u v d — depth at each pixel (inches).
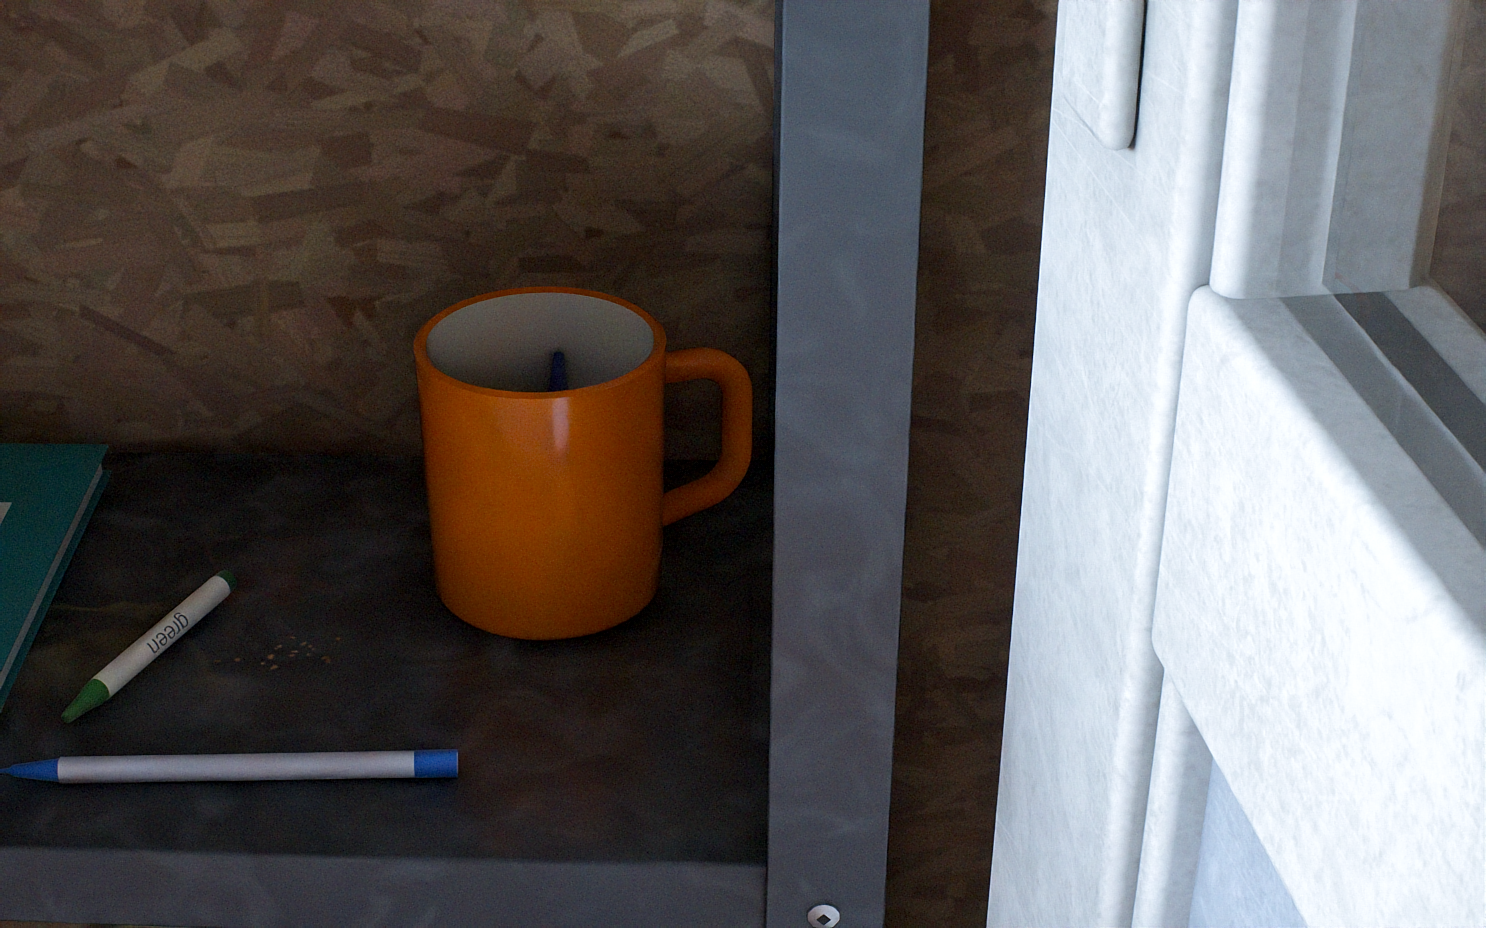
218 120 34.30
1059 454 22.75
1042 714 24.02
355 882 28.10
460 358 32.34
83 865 28.07
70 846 28.01
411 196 34.86
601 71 33.86
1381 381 17.57
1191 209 18.87
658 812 28.72
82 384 36.48
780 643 26.13
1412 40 17.87
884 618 25.94
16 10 33.49
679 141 34.37
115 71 33.94
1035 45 33.55
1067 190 21.82
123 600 32.67
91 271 35.52
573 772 29.40
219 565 33.48
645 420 30.87
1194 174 18.72
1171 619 20.06
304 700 30.67
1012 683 25.11
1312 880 17.25
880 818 27.30
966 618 38.34
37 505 33.90
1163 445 19.94
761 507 34.96
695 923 28.32
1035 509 23.73
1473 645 14.58
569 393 29.91
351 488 35.36
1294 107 18.00
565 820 28.58
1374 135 18.22
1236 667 18.57
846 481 25.10
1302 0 17.57
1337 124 18.13
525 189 34.78
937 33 33.49
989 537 37.58
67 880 28.19
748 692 30.91
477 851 28.05
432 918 28.35
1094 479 21.69
